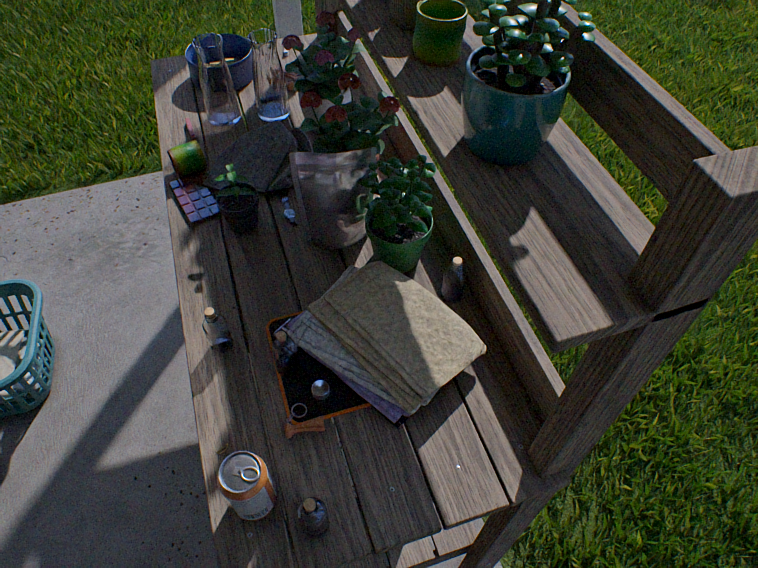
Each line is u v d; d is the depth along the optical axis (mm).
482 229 567
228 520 787
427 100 689
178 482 1657
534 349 867
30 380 1793
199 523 1585
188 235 1126
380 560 1306
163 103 1408
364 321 922
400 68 733
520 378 934
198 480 1662
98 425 1762
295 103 1412
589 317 490
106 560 1515
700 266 451
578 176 606
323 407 895
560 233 552
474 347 906
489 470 839
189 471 1678
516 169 611
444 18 745
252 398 907
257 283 1053
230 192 1078
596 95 571
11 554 1514
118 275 2143
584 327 483
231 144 1251
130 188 2447
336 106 988
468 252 1025
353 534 779
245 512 740
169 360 1915
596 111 577
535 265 526
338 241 1098
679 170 487
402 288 962
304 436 868
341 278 997
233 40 1490
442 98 692
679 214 436
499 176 603
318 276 1066
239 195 1115
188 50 1441
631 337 535
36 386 1800
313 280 1060
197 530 1573
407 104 695
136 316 2026
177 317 2027
